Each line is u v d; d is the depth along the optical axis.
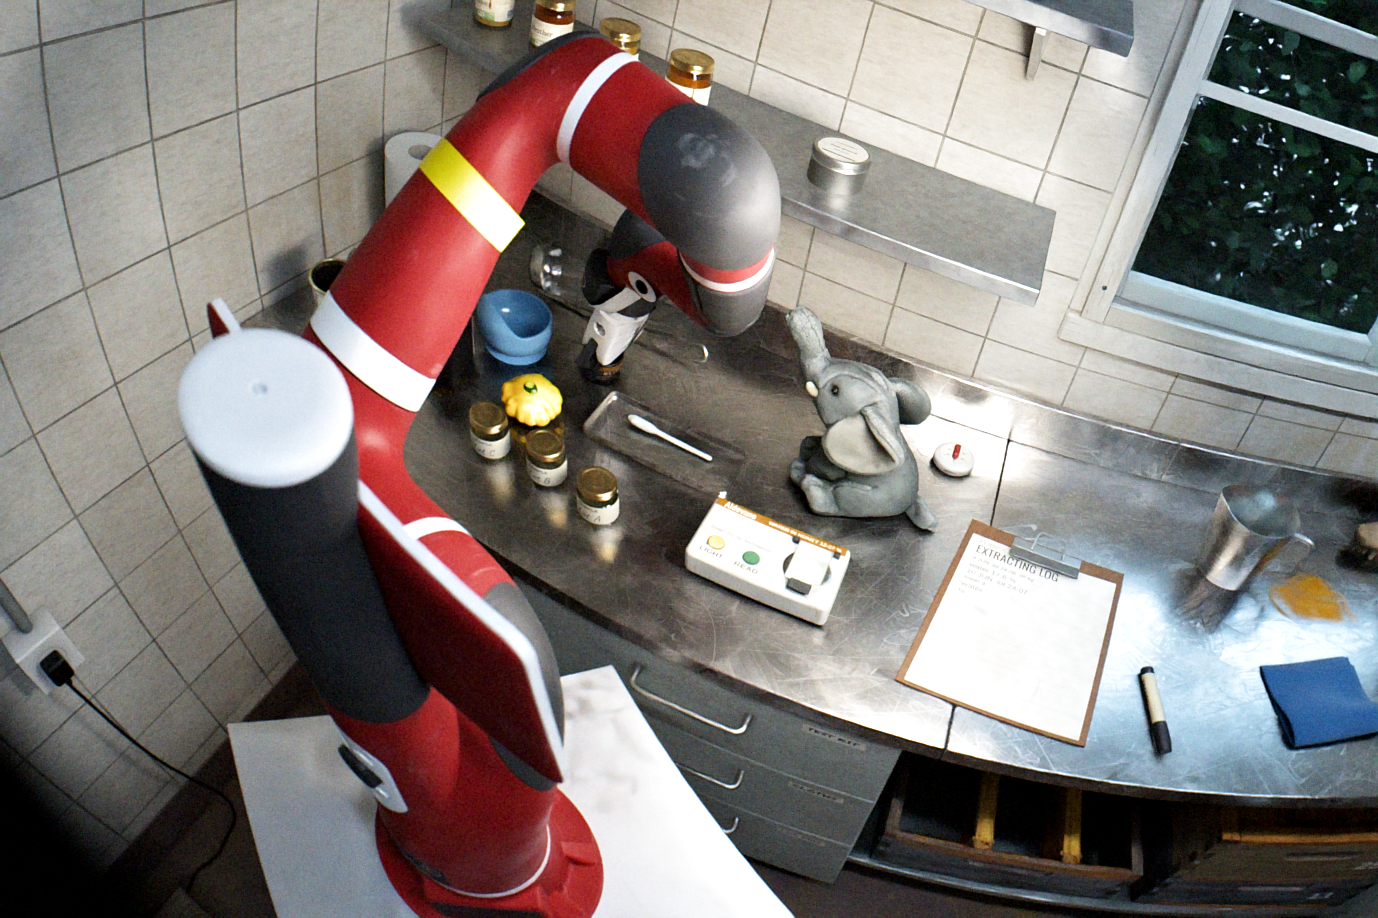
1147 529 1.082
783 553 0.764
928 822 0.870
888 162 1.106
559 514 0.694
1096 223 1.158
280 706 0.464
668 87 0.566
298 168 0.725
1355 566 1.088
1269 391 1.179
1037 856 0.850
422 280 0.402
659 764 0.438
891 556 0.875
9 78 0.238
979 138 1.142
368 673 0.163
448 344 0.418
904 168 1.107
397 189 0.858
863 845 0.780
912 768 0.981
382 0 0.864
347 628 0.158
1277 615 0.948
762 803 0.669
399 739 0.171
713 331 0.808
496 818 0.204
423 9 0.965
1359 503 1.213
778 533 0.791
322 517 0.155
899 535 0.918
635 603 0.633
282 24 0.666
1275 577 1.032
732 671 0.607
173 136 0.486
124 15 0.398
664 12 1.127
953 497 1.028
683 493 0.830
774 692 0.603
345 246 0.840
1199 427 1.212
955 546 0.933
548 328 0.924
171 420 0.433
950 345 1.197
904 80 1.132
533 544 0.631
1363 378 1.169
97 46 0.361
